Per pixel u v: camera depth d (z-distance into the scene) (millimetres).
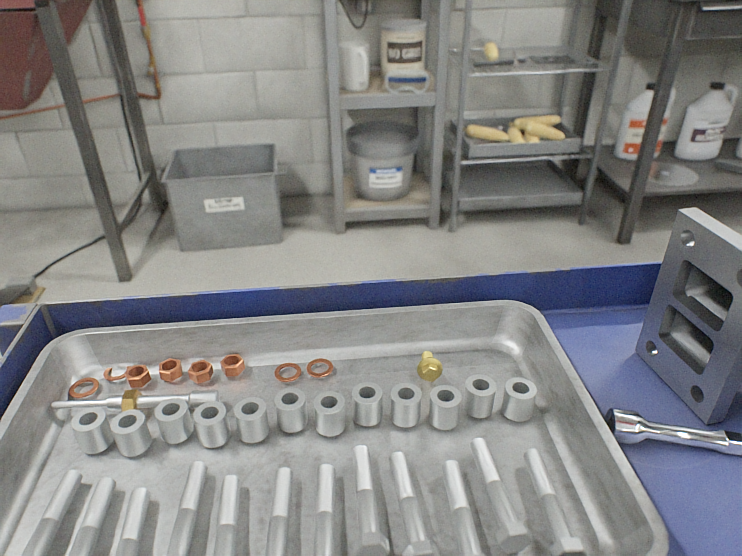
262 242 2249
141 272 2108
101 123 2392
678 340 380
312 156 2558
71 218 2485
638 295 453
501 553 286
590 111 2563
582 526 298
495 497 298
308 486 321
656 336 386
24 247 2279
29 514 309
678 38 1809
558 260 2130
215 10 2200
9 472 316
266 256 2189
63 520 305
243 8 2205
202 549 290
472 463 332
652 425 336
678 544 290
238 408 341
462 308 411
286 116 2448
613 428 335
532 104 2521
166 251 2234
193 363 392
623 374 394
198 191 2098
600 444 311
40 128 2380
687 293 366
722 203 2502
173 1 2171
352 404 353
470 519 288
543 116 2328
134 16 2187
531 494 314
